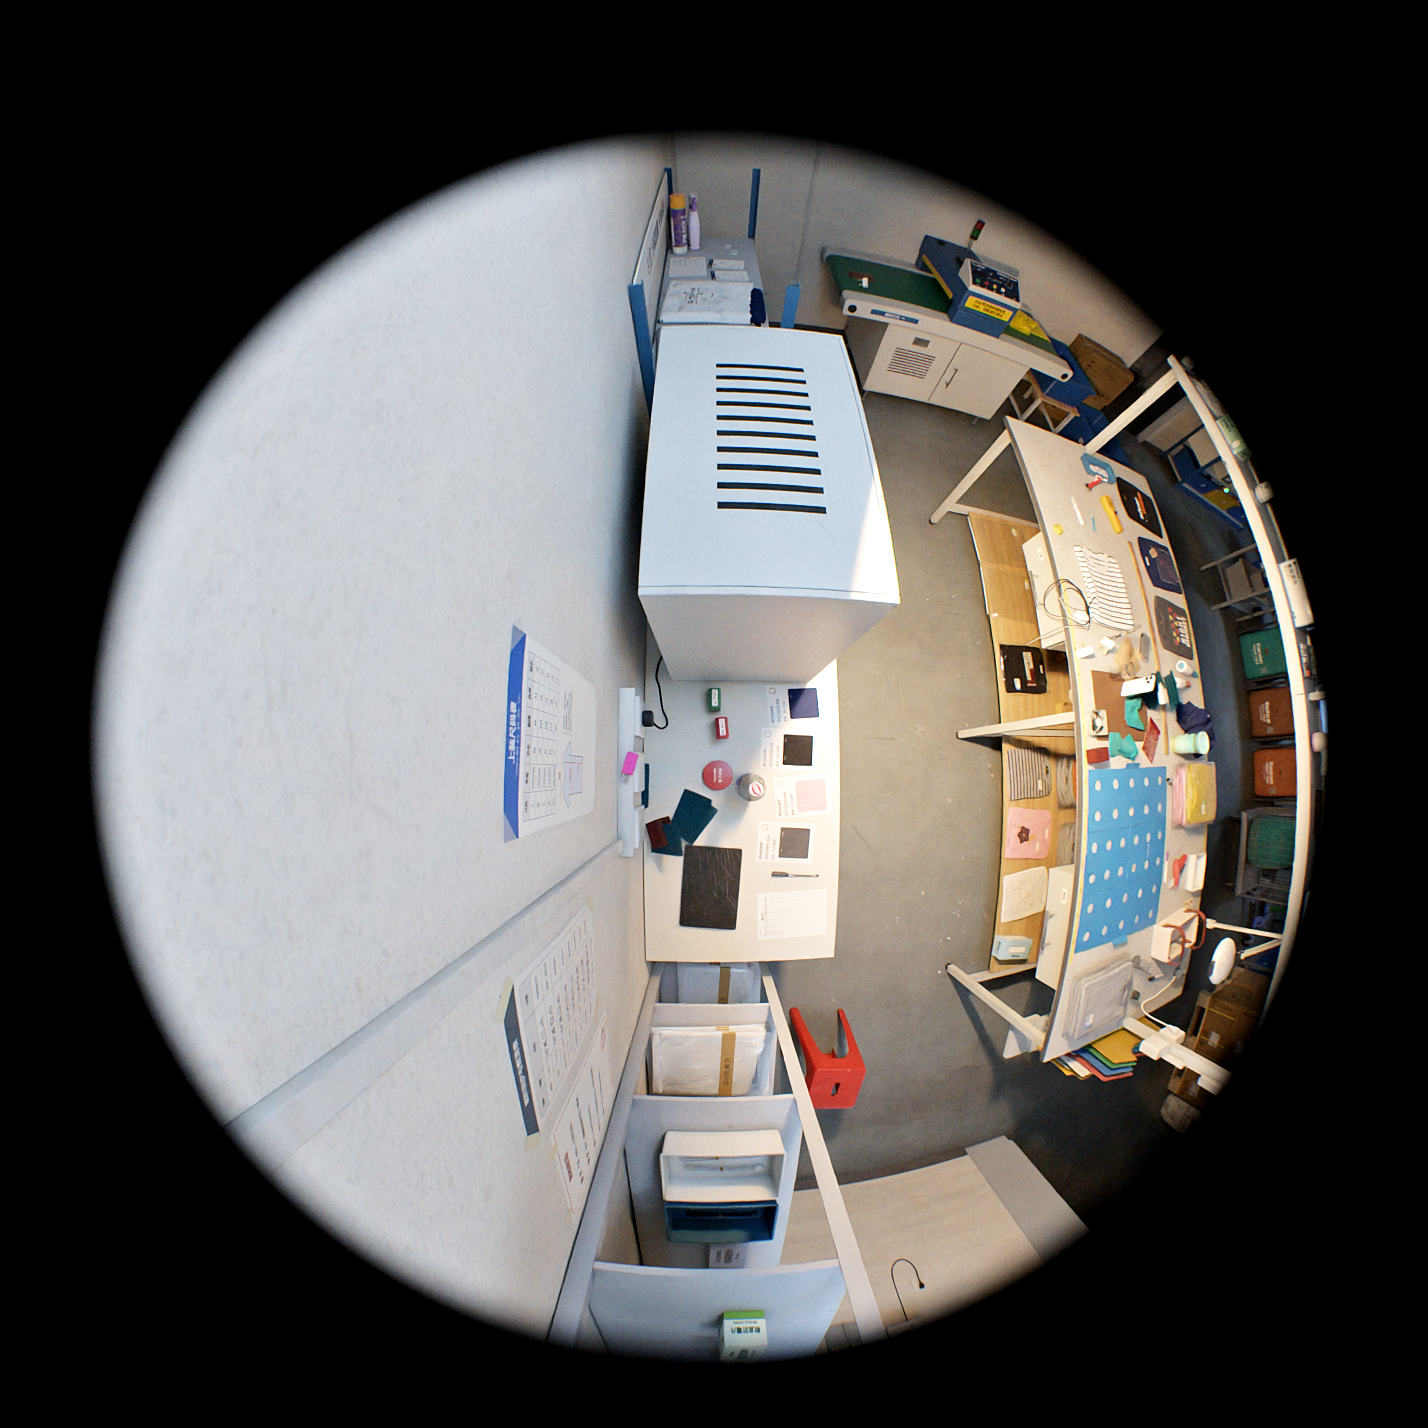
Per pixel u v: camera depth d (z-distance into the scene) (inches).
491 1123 8.92
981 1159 61.77
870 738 75.00
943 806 74.10
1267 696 66.98
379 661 6.99
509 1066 10.94
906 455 79.71
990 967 64.30
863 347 70.32
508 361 9.64
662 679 43.80
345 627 5.91
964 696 75.61
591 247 13.09
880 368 68.92
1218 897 71.46
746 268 37.11
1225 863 72.25
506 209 5.79
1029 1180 49.38
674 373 22.63
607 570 26.40
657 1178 23.50
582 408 17.65
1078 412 70.79
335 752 5.85
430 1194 5.25
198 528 2.53
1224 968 24.88
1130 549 43.44
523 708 14.43
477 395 8.61
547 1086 13.49
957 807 74.08
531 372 11.38
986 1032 70.40
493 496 10.84
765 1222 22.28
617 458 26.58
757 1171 23.47
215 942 2.91
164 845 2.39
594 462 21.11
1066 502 43.98
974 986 60.75
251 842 3.88
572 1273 9.44
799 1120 24.01
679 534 21.63
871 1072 70.08
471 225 4.97
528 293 9.26
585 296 14.41
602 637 25.99
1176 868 39.19
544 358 12.09
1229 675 76.76
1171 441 73.44
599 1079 20.72
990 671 76.01
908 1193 57.55
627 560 32.95
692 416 22.29
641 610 41.24
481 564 10.79
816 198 40.99
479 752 11.39
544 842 16.43
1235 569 65.67
